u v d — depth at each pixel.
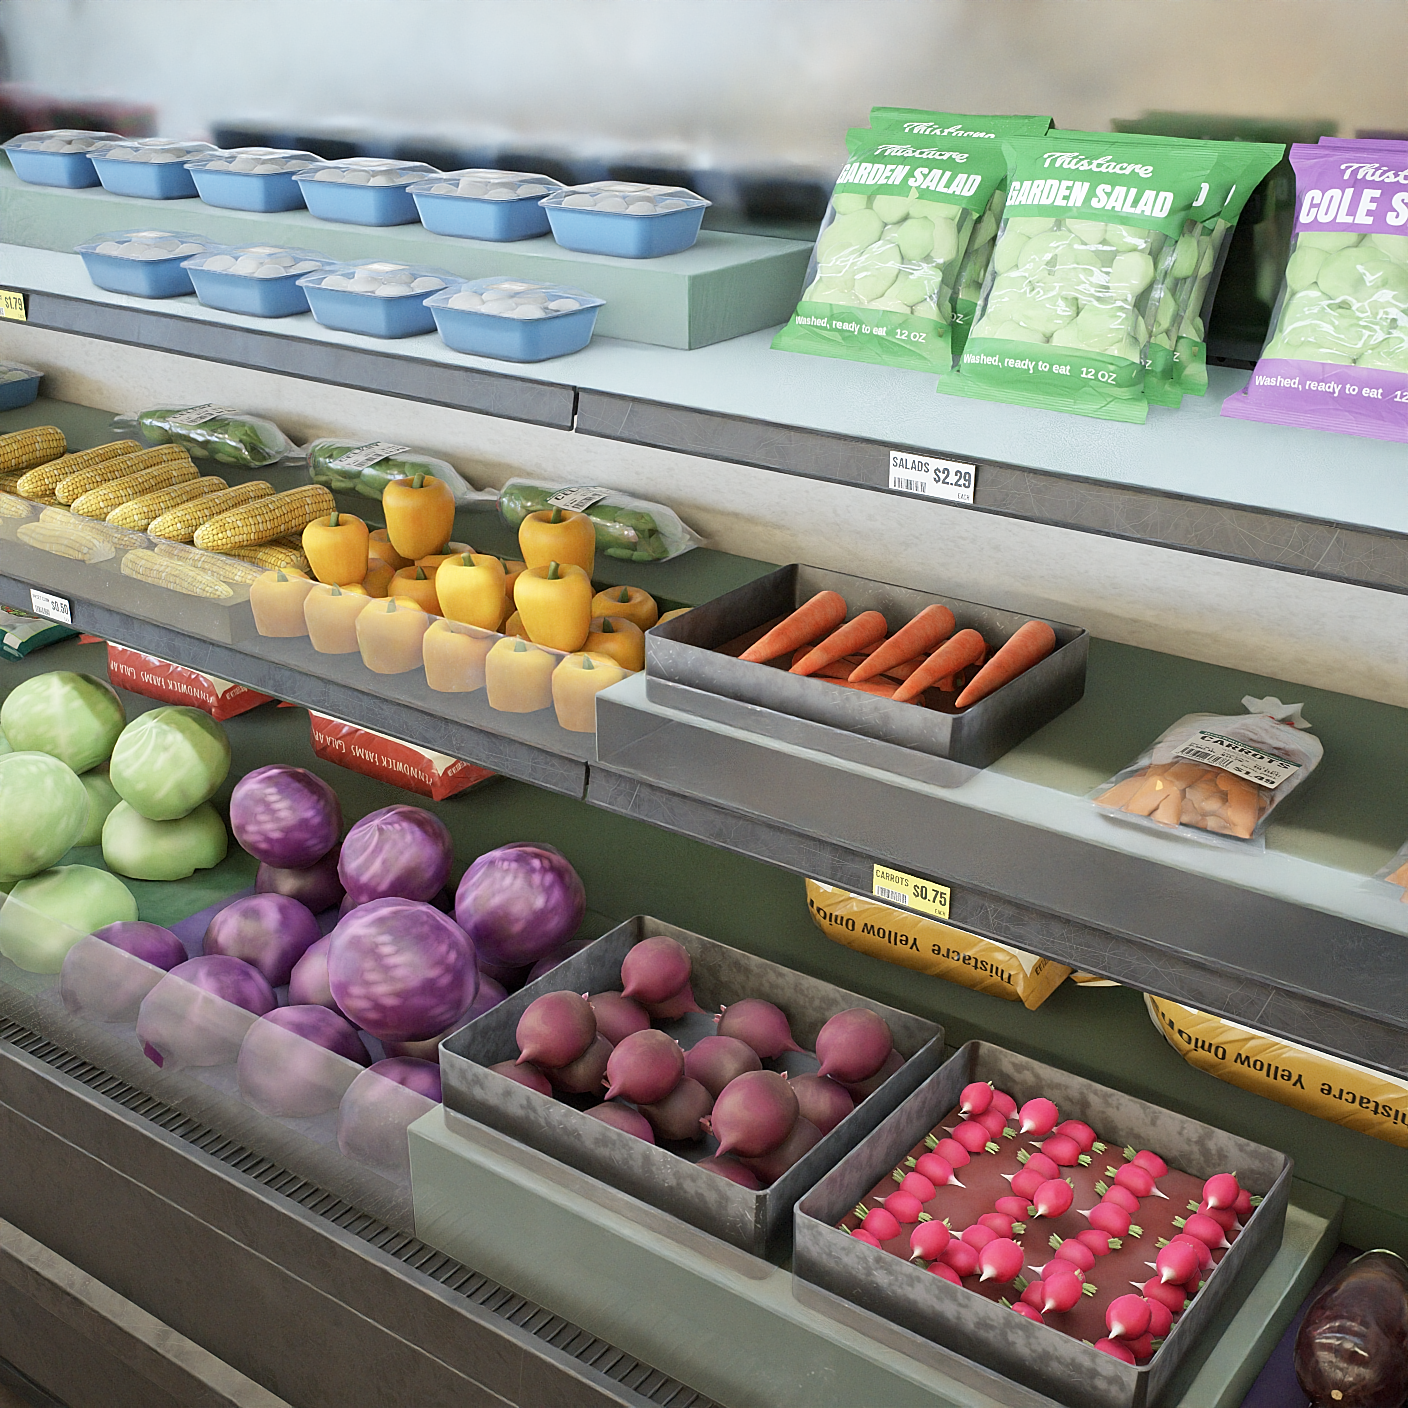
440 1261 1.684
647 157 2.024
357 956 1.727
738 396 1.605
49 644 2.765
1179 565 1.806
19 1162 1.959
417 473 2.092
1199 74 1.635
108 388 2.760
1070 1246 1.434
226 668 2.059
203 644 2.077
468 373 1.691
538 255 1.853
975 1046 1.635
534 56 2.072
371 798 2.294
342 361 1.785
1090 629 1.888
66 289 2.086
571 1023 1.627
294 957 2.031
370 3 2.194
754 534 2.111
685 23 1.939
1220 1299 1.376
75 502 2.217
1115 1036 1.799
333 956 1.749
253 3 2.310
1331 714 1.695
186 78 2.429
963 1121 1.586
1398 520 1.267
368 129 2.262
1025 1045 1.785
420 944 1.731
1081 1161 1.547
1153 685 1.761
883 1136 1.524
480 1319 1.534
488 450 2.324
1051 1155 1.550
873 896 1.592
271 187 2.101
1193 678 1.777
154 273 2.004
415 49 2.175
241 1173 1.714
